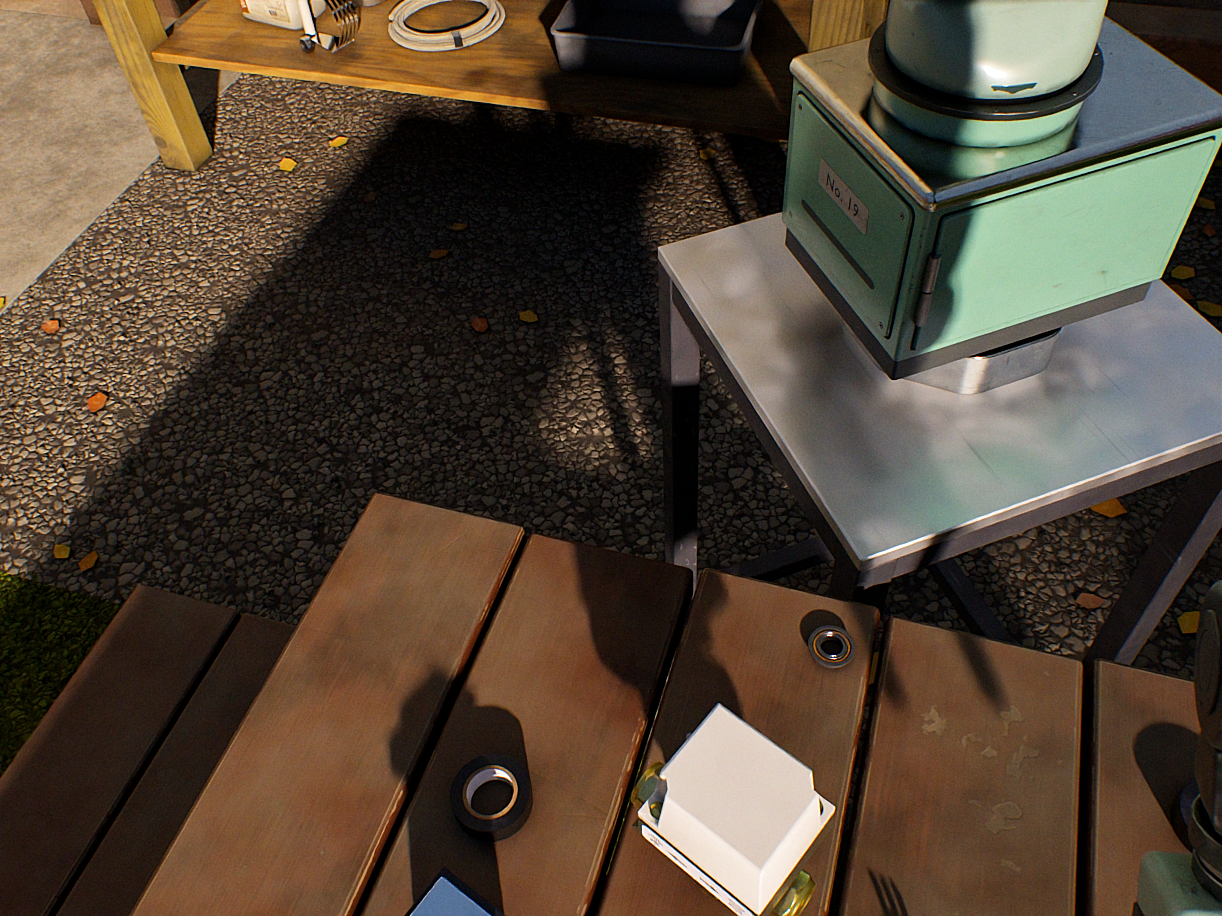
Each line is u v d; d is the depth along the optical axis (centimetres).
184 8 299.9
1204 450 87.3
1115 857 67.0
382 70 223.2
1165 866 46.7
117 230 243.7
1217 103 75.0
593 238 230.9
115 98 283.0
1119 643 115.9
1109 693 74.3
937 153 73.1
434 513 88.8
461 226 236.0
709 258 104.2
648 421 193.8
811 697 75.6
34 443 200.5
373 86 222.0
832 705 75.1
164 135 250.8
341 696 78.0
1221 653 42.2
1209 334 93.1
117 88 286.4
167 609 121.2
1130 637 113.9
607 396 199.1
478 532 87.2
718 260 103.9
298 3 228.3
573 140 256.4
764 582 82.3
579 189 243.0
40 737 111.5
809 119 83.1
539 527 179.9
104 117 276.9
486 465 189.9
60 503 190.2
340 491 188.0
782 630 79.3
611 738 74.5
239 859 70.5
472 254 229.7
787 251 104.2
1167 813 68.6
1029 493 82.9
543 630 80.7
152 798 106.2
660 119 205.8
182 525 185.0
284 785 73.7
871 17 227.1
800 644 78.4
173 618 120.3
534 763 73.7
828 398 90.9
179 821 104.5
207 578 177.3
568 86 214.4
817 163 84.0
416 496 186.1
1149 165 75.3
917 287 76.6
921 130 74.3
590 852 69.4
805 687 76.1
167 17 312.4
